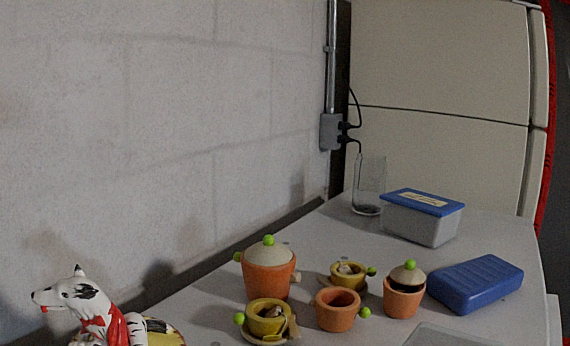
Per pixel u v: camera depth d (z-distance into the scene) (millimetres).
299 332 428
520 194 935
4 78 340
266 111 866
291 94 952
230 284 563
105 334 259
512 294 514
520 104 875
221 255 801
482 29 878
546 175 1325
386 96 1064
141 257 604
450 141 1001
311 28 988
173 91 611
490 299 485
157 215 625
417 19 964
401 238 747
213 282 566
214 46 677
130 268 584
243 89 778
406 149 1070
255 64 798
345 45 1206
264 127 869
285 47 891
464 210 921
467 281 502
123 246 567
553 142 1279
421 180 1067
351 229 791
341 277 521
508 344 394
